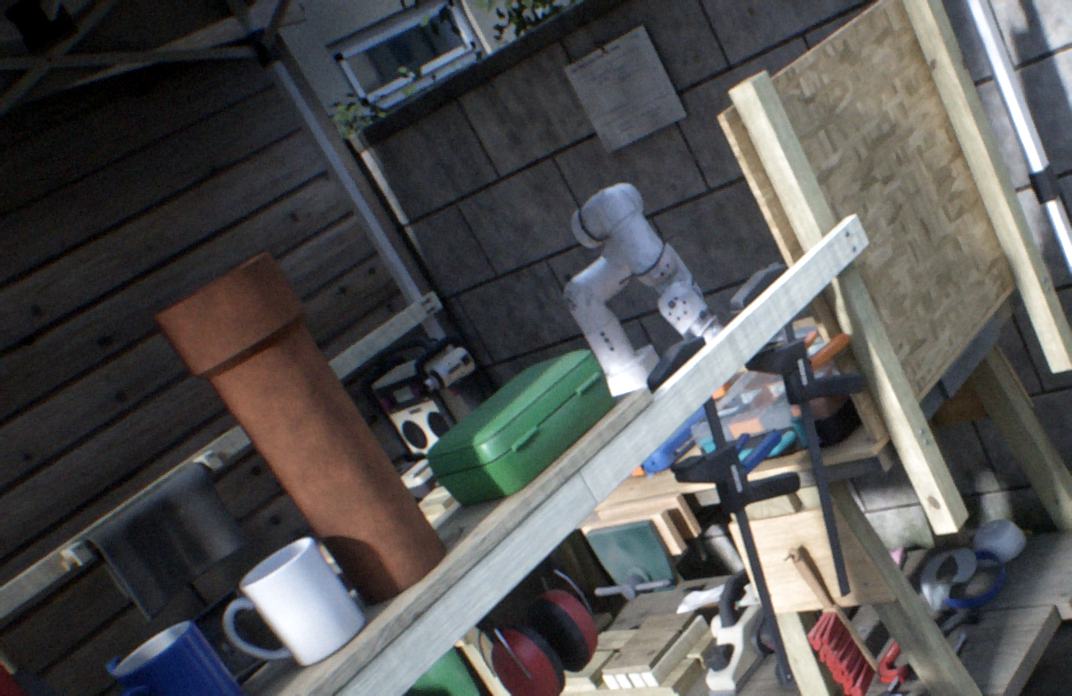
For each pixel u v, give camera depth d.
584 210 2.614
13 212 3.042
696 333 2.637
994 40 2.344
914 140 2.206
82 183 3.163
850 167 2.061
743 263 3.266
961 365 2.251
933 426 2.814
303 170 3.606
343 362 3.377
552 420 1.494
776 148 1.870
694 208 3.243
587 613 1.533
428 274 3.894
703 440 2.253
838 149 2.042
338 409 1.299
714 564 4.012
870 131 2.111
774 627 1.843
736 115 1.866
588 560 3.728
